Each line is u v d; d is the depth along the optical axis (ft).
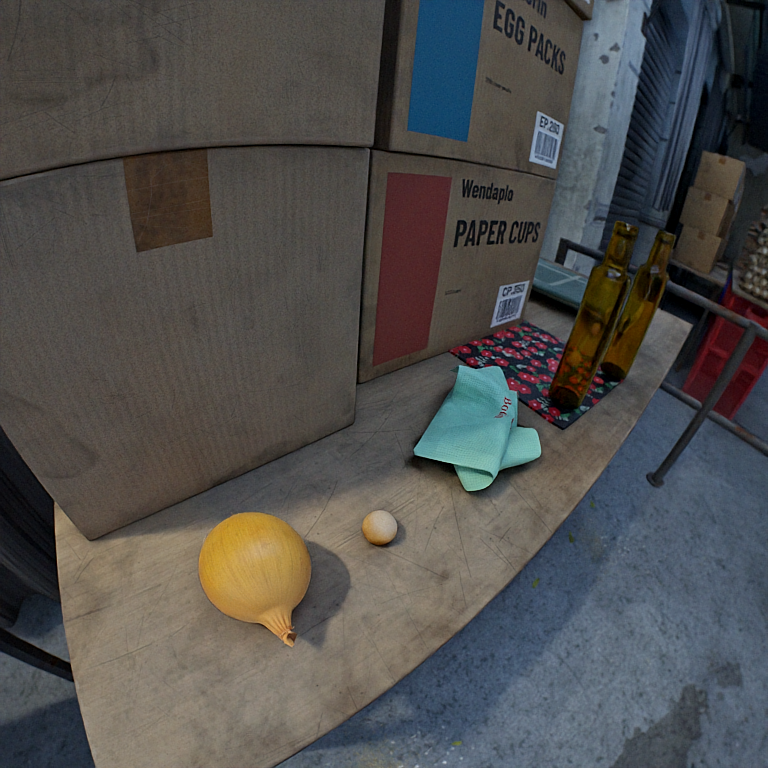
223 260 0.687
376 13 0.536
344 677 0.604
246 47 0.460
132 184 0.490
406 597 0.771
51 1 0.244
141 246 0.558
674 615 2.705
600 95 3.905
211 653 0.603
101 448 0.680
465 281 1.546
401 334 1.462
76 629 0.559
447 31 0.803
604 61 3.597
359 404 1.363
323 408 1.123
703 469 4.551
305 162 0.683
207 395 0.822
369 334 1.352
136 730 0.432
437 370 1.599
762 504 3.867
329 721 0.524
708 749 1.561
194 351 0.745
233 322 0.777
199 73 0.445
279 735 0.488
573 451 1.223
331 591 0.770
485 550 0.888
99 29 0.311
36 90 0.306
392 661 0.640
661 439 5.146
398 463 1.135
